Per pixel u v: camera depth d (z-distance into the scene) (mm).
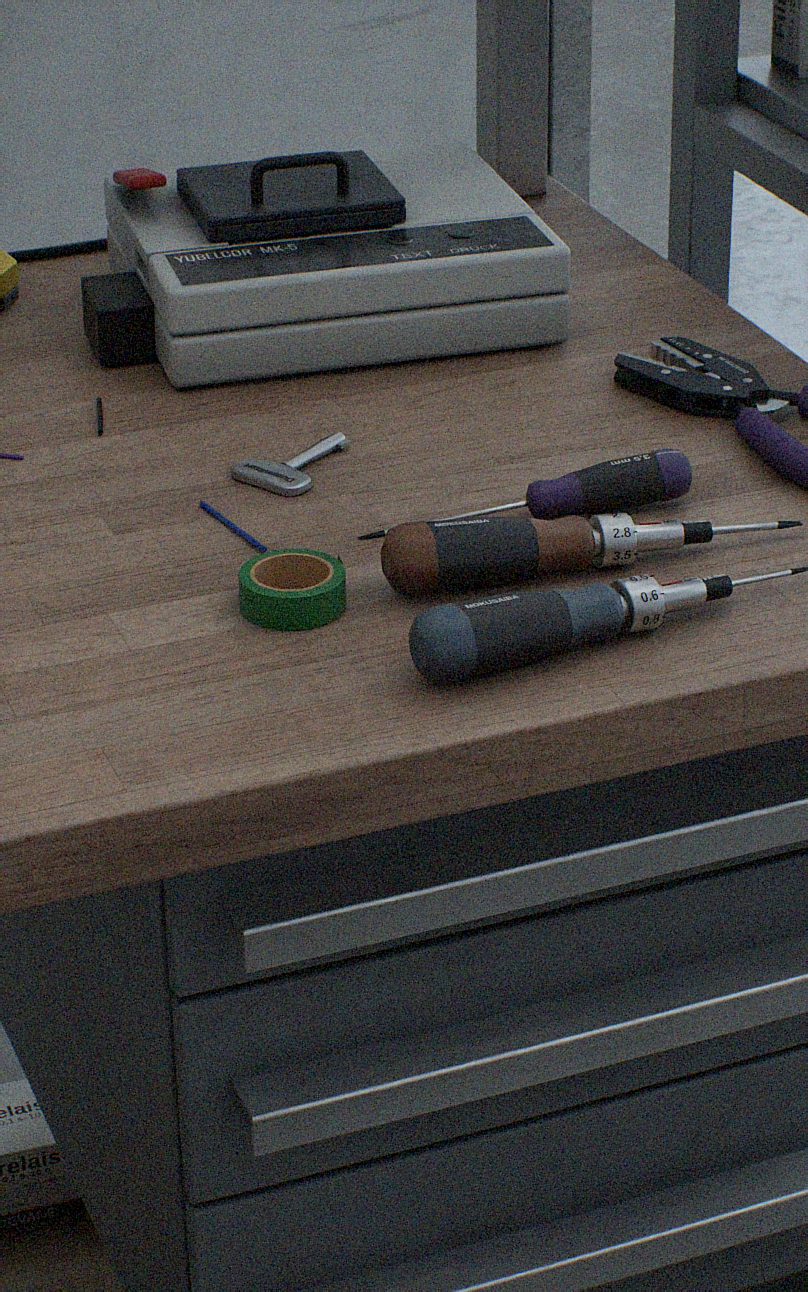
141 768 1228
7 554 1421
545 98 1878
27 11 3350
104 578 1395
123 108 3456
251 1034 1334
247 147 3545
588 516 1452
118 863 1206
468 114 3643
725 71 1932
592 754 1278
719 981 1410
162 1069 1360
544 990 1393
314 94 3547
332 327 1609
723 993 1400
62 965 1565
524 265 1625
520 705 1274
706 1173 1499
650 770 1355
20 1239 1963
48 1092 1694
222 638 1336
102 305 1624
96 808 1198
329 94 3555
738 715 1302
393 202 1659
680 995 1400
